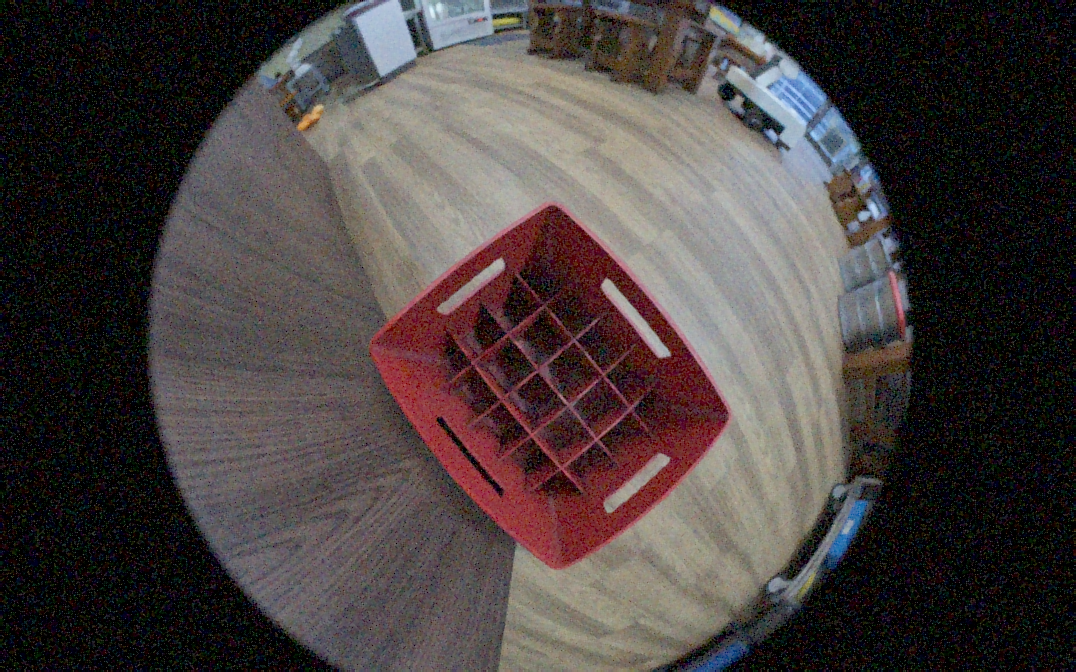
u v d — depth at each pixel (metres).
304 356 0.177
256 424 0.083
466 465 0.255
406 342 0.309
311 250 0.286
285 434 0.106
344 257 0.421
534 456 0.436
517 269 0.376
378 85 0.802
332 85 1.171
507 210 0.531
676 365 0.284
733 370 0.453
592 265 0.309
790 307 0.474
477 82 0.693
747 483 0.396
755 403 0.435
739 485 0.398
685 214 0.526
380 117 0.679
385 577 0.090
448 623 0.084
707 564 0.352
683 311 0.480
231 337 0.085
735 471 0.407
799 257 0.507
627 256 0.504
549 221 0.306
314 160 0.468
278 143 0.216
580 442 0.377
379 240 0.532
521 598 0.368
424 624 0.071
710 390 0.239
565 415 0.448
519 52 0.805
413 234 0.529
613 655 0.269
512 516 0.238
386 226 0.539
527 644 0.314
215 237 0.069
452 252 0.515
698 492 0.407
